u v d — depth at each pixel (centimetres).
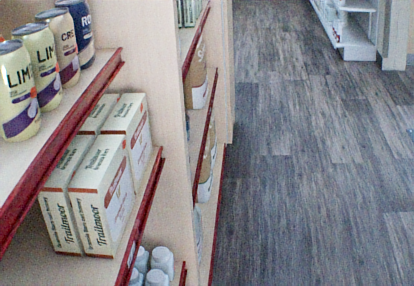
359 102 299.3
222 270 175.5
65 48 67.4
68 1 73.7
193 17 159.4
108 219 66.6
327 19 412.1
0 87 51.8
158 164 95.4
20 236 73.2
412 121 273.2
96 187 62.2
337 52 387.0
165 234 110.1
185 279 112.1
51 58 60.9
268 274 172.2
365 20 390.8
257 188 221.8
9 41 54.9
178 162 99.6
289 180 226.2
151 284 98.2
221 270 175.5
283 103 302.1
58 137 59.4
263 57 380.7
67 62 68.5
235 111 294.9
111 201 68.2
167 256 105.0
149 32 85.9
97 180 63.7
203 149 156.8
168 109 93.6
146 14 84.1
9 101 52.9
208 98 185.6
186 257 113.3
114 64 84.4
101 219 64.7
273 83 331.8
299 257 179.2
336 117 281.8
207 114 173.0
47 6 84.2
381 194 211.3
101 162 67.9
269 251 183.4
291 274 171.4
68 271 66.1
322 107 294.7
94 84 72.1
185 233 109.4
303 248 183.6
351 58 368.4
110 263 67.7
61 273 65.7
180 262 113.5
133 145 81.2
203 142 155.3
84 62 76.8
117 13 84.3
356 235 187.8
